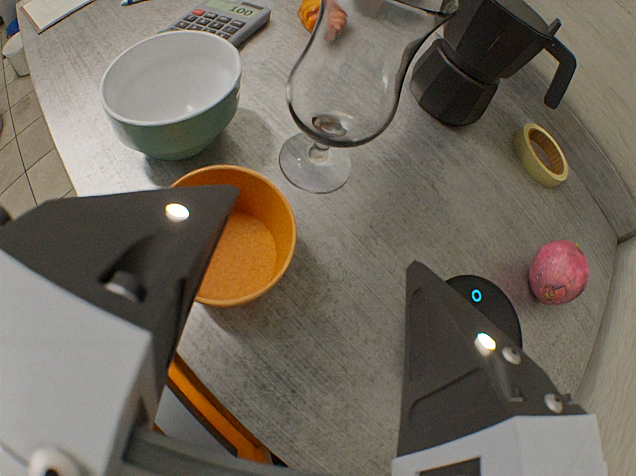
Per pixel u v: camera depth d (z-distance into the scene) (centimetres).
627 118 30.4
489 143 38.1
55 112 25.8
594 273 35.4
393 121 34.8
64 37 30.1
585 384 29.0
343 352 24.4
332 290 26.1
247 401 21.4
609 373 26.2
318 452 21.0
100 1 34.3
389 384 24.2
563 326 30.5
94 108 27.1
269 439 20.6
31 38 28.9
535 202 36.4
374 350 25.0
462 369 6.4
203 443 62.7
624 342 27.1
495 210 33.7
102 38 31.1
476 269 30.1
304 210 28.2
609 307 34.9
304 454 20.7
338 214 28.8
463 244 30.8
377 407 23.3
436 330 7.9
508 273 31.0
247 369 22.3
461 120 35.1
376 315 26.1
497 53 25.3
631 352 24.7
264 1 39.8
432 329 8.1
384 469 21.3
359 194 30.0
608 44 26.2
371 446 21.9
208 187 8.2
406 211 30.6
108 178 25.0
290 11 39.8
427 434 6.3
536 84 39.5
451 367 6.7
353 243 28.0
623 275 36.0
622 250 40.0
